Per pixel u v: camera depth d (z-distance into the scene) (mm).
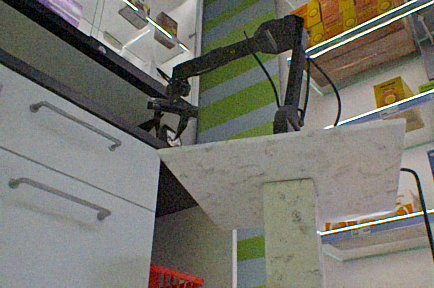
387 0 1364
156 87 1505
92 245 887
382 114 1187
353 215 1071
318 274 808
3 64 857
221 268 1273
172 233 1458
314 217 861
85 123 919
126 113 1608
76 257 851
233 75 2012
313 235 845
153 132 1716
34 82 903
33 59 1366
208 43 2238
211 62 1239
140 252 978
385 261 1277
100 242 904
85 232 883
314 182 921
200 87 2169
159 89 1515
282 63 1874
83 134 954
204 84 2122
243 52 1219
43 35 1275
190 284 1158
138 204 1018
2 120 818
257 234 1572
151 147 1108
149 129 1614
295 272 821
